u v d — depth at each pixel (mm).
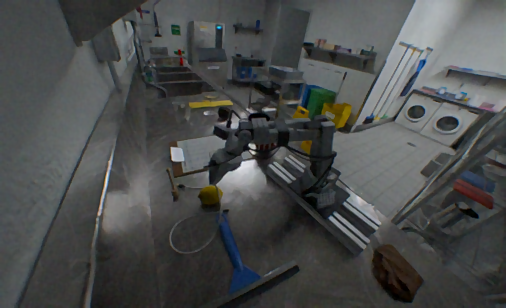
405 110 3630
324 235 415
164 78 1881
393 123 3897
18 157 131
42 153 161
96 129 297
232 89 4644
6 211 111
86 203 170
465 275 868
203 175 554
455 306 297
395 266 340
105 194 187
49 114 184
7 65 136
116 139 281
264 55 4821
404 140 3118
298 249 381
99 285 125
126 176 287
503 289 582
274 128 314
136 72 837
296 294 305
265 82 2906
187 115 854
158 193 472
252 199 494
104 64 456
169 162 588
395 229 442
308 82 3673
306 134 296
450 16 2467
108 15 297
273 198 504
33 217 132
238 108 1112
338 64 2944
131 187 302
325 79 3271
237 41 4492
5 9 142
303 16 3124
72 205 166
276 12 3951
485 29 2641
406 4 1906
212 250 361
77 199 173
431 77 3465
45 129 172
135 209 290
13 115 134
